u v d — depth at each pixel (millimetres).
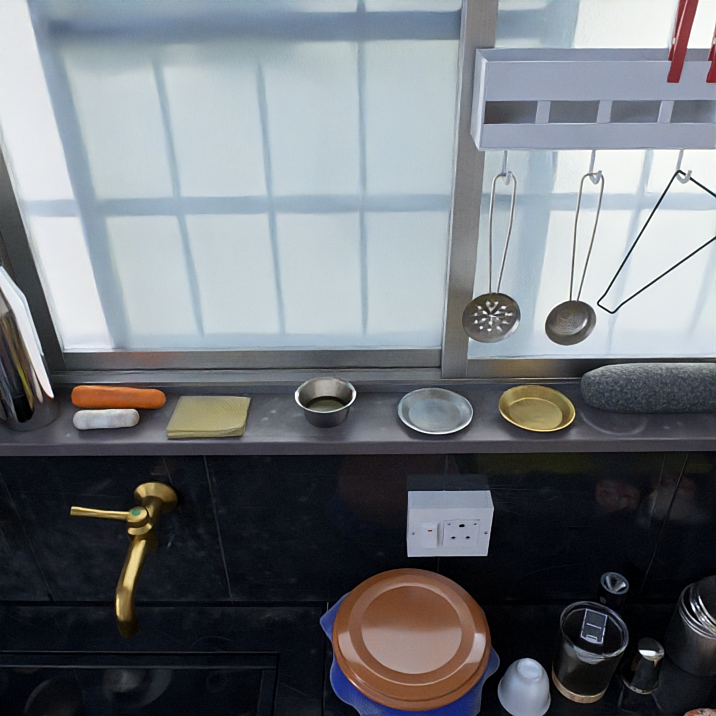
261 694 922
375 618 859
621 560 983
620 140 676
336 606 900
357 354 935
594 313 780
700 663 915
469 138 745
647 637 910
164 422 884
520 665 888
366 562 987
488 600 1034
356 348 932
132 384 928
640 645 900
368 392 931
